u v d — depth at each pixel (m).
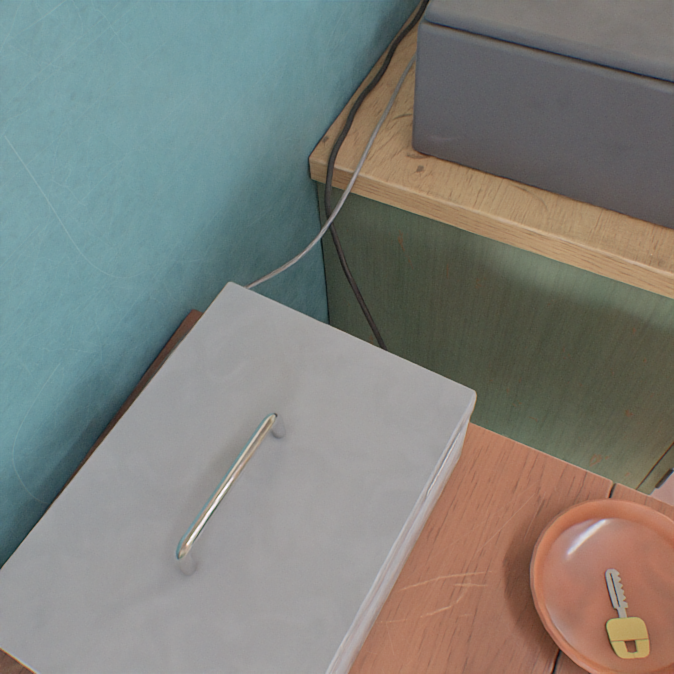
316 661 0.361
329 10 0.627
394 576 0.444
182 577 0.386
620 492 0.489
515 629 0.447
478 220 0.651
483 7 0.558
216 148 0.541
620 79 0.531
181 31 0.454
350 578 0.381
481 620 0.450
